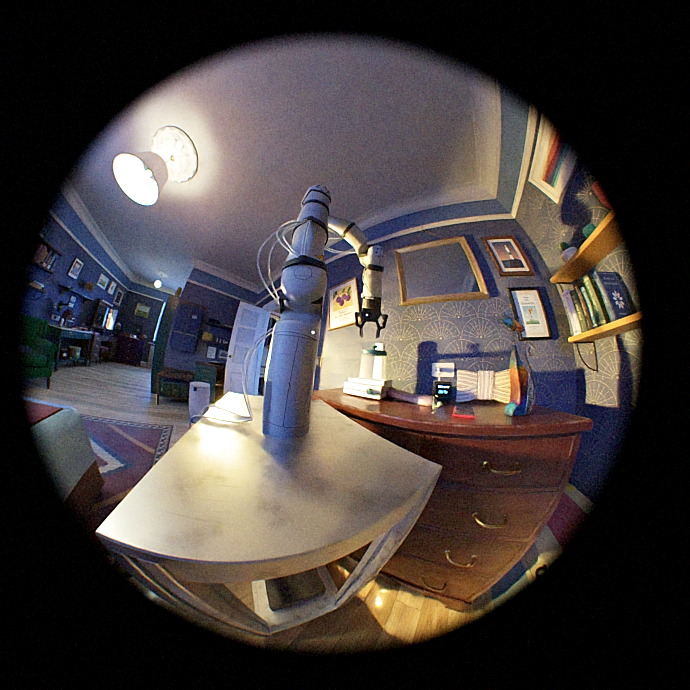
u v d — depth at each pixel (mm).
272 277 2561
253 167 558
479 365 494
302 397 209
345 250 1384
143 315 1993
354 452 165
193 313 1862
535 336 249
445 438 234
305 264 222
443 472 200
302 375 212
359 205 1051
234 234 1414
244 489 68
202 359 2083
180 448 75
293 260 220
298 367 210
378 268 436
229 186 685
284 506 62
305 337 221
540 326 224
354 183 798
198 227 1084
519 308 330
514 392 170
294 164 606
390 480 100
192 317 1848
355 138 353
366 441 199
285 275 221
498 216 326
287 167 630
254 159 479
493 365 435
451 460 201
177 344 1609
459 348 592
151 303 2201
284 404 194
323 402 450
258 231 1440
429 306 751
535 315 249
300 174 719
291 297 229
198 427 130
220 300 2377
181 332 1675
